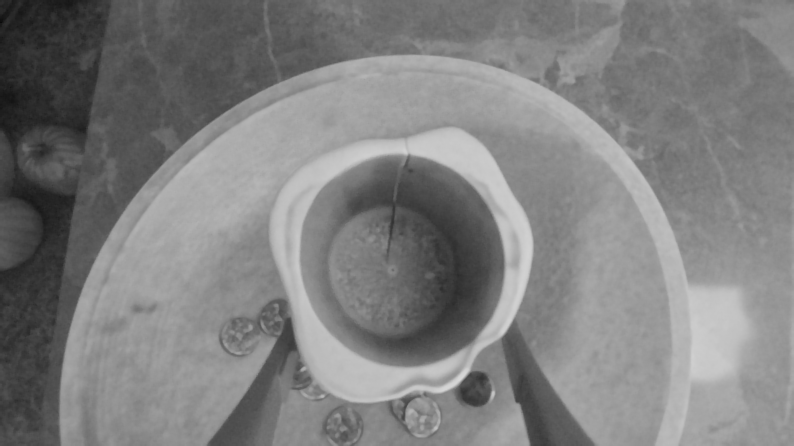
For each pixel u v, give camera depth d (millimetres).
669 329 277
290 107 308
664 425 266
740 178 391
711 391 359
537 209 328
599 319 307
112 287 285
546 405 124
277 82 409
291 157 326
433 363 139
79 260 380
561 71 409
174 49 415
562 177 314
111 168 395
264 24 419
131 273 292
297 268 139
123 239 288
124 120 403
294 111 311
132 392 291
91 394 275
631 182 293
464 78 306
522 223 145
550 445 113
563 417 120
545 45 414
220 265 326
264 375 135
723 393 359
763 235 382
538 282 333
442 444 326
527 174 325
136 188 392
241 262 333
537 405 125
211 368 321
